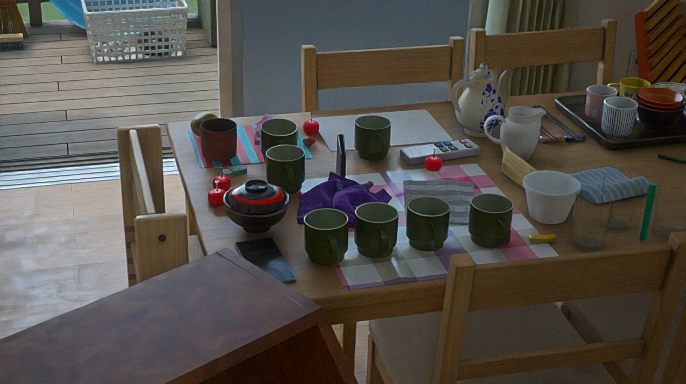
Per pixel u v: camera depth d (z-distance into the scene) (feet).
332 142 8.047
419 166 7.720
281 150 7.345
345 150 7.219
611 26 9.667
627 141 8.046
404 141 8.103
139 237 6.321
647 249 5.940
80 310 4.132
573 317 7.981
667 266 6.046
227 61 12.648
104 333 3.993
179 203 12.386
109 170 13.123
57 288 10.634
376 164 7.731
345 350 8.353
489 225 6.537
